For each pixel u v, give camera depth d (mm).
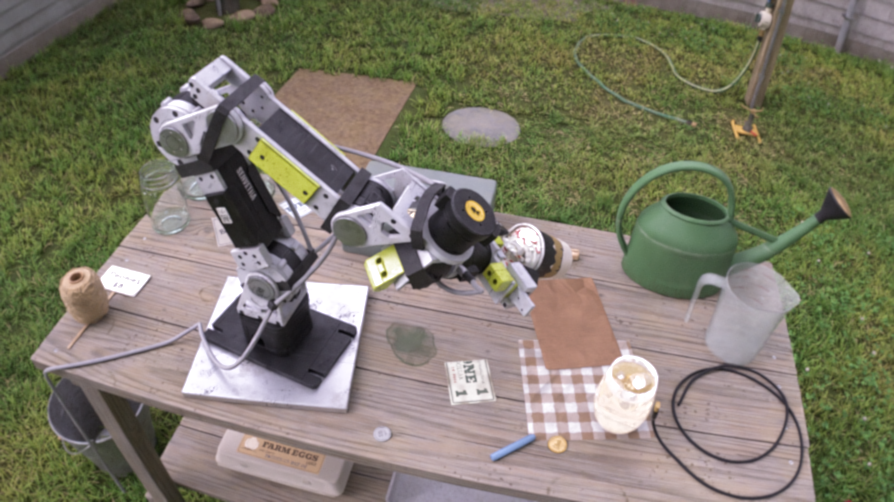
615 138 2966
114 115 2897
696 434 861
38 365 898
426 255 694
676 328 1019
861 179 2816
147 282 1036
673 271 1037
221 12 3980
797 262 2328
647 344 990
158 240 1119
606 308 1047
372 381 912
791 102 3422
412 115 3020
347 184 745
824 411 1795
